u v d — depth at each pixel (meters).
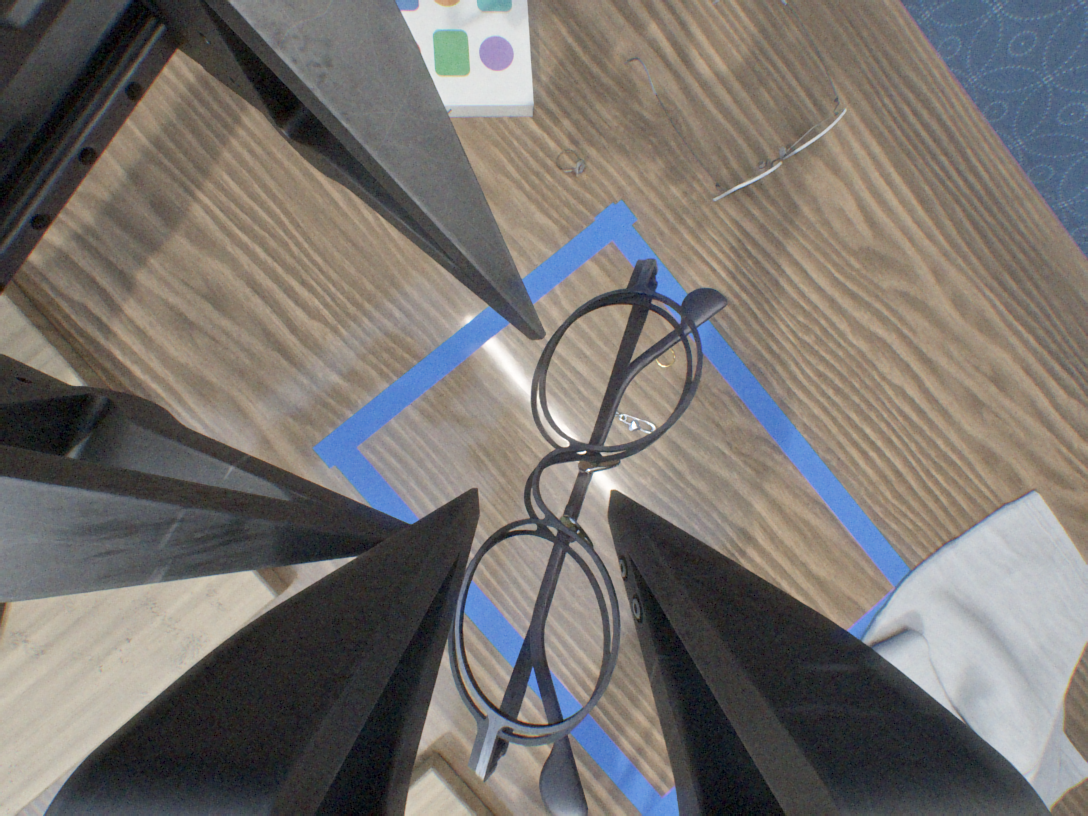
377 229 0.332
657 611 0.085
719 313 0.354
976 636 0.346
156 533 0.062
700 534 0.353
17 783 0.295
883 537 0.366
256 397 0.325
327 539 0.078
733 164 0.355
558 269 0.343
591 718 0.346
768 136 0.357
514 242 0.340
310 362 0.328
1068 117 0.334
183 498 0.065
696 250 0.352
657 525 0.087
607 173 0.346
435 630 0.081
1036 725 0.327
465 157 0.070
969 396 0.373
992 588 0.364
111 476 0.062
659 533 0.084
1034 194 0.377
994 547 0.368
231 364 0.323
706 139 0.353
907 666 0.349
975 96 0.368
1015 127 0.361
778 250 0.358
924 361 0.369
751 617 0.059
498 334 0.339
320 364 0.328
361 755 0.066
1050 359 0.379
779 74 0.358
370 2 0.057
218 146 0.322
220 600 0.306
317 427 0.328
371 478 0.332
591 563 0.346
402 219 0.087
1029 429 0.378
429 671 0.077
